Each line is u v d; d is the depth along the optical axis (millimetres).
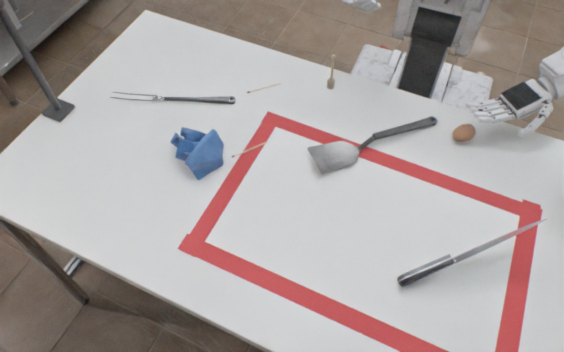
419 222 1014
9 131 2142
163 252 982
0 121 2179
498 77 2297
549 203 1036
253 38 2492
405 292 924
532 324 885
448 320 891
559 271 945
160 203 1051
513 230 999
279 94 1240
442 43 1303
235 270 956
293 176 1088
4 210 1046
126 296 1685
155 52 1343
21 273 1742
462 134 1110
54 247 1801
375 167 1099
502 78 2293
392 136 1153
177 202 1052
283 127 1174
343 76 1276
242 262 966
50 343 1593
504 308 903
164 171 1102
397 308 906
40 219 1032
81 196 1065
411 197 1051
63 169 1109
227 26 2553
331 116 1193
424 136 1151
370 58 1834
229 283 940
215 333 1605
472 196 1049
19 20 2290
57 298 1684
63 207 1049
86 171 1105
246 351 1571
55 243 1004
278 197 1056
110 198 1061
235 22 2572
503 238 933
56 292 1697
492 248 976
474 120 1178
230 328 889
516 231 925
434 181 1074
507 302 909
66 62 2405
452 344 866
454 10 1216
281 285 936
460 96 1710
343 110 1204
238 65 1307
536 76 2298
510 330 879
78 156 1131
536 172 1085
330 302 915
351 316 898
